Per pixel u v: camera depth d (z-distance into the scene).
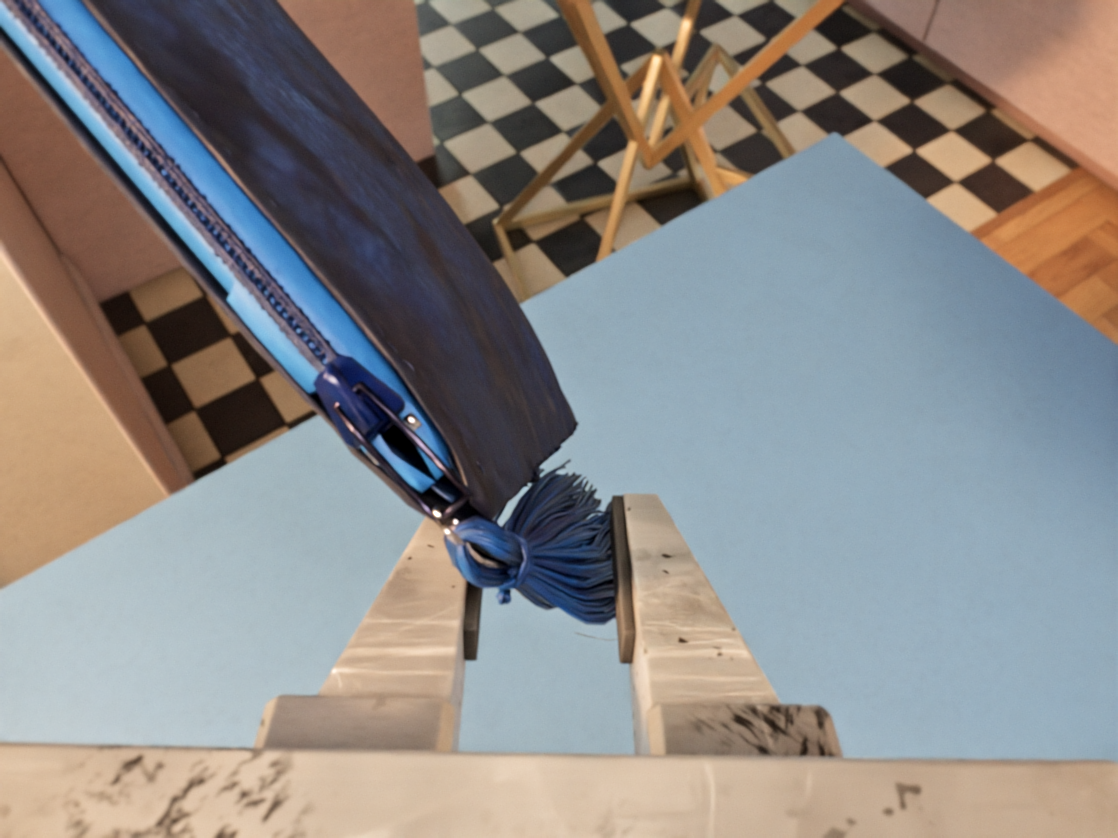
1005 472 0.612
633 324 0.678
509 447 0.155
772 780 0.093
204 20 0.150
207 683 0.532
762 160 1.854
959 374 0.655
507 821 0.088
